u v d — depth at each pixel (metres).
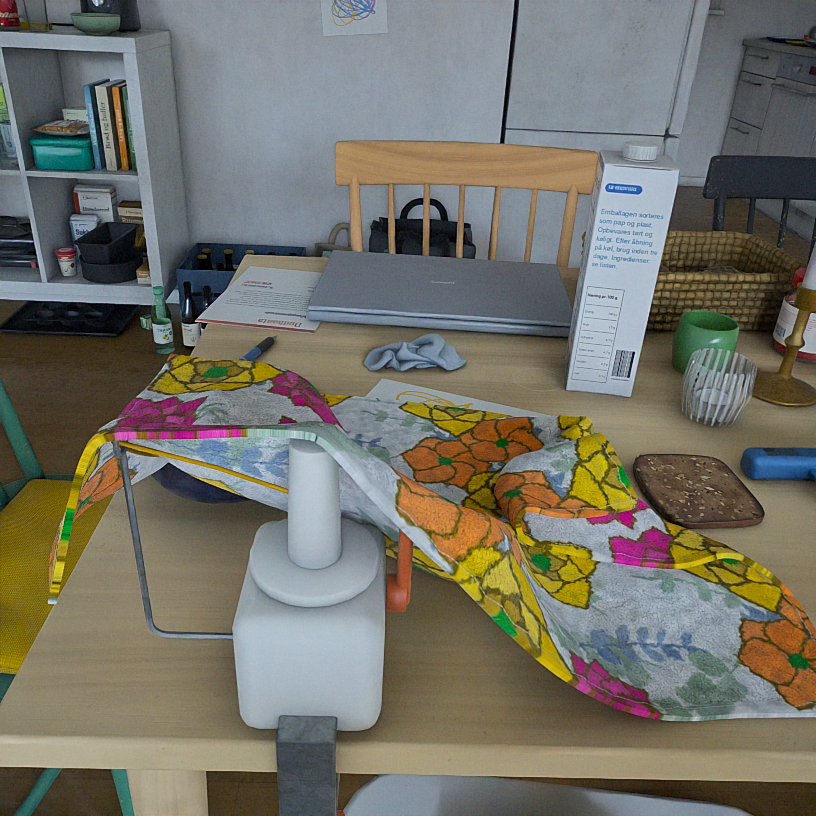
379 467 0.390
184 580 0.529
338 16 2.437
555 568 0.536
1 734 0.417
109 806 1.152
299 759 0.407
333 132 2.612
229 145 2.630
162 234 2.444
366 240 2.801
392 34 2.465
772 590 0.540
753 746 0.433
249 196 2.717
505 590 0.405
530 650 0.405
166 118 2.444
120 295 2.484
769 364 0.889
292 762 0.408
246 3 2.417
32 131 2.324
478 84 2.542
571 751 0.426
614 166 0.692
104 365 2.424
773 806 1.202
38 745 0.417
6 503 1.049
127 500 0.408
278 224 2.768
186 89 2.540
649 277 0.734
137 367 2.422
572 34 2.515
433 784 0.714
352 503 0.448
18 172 2.289
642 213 0.707
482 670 0.472
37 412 2.151
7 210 2.733
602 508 0.574
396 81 2.534
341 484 0.433
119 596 0.513
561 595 0.509
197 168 2.667
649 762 0.430
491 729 0.434
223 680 0.456
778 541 0.598
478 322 0.921
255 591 0.405
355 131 2.611
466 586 0.387
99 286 2.468
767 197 1.297
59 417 2.133
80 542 0.949
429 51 2.491
